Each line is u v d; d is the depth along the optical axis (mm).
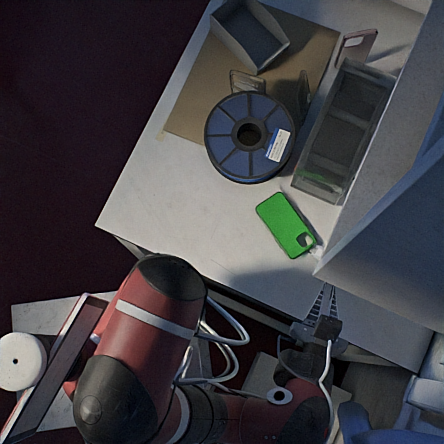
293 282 1315
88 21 2439
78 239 2257
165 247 1334
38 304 1460
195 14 2439
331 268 622
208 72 1413
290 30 1432
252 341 2173
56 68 2399
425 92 741
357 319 1297
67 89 2380
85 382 695
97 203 2284
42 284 2224
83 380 700
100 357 698
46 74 2394
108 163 2316
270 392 1045
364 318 1297
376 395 1541
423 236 388
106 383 680
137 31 2427
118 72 2392
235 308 2059
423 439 952
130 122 2349
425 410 1143
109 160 2318
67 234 2261
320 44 1424
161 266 728
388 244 442
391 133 731
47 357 851
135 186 1363
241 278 1318
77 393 699
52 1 2459
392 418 1327
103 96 2372
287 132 1303
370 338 1289
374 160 724
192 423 830
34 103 2369
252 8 1411
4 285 2225
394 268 503
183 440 828
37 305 1460
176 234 1339
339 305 1304
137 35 2424
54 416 1407
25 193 2295
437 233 370
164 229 1342
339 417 1370
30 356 837
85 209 2280
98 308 1010
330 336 1075
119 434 681
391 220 386
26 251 2250
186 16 2438
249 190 1358
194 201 1354
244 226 1341
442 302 543
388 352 1282
